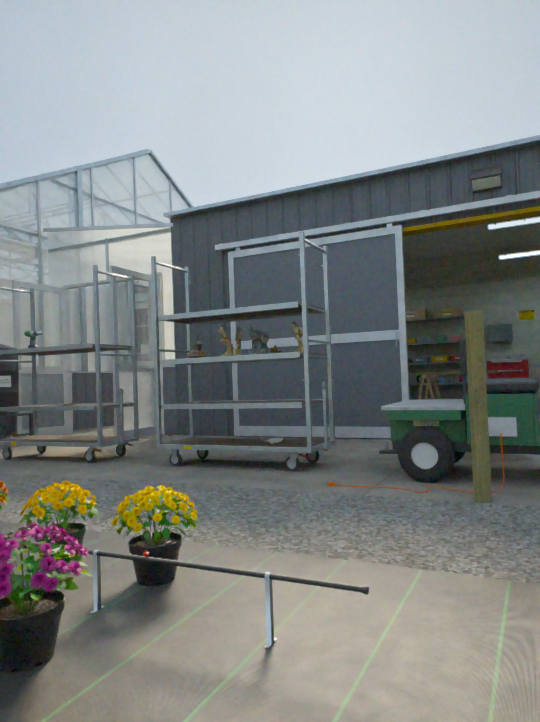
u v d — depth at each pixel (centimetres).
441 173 619.9
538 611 173.2
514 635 158.1
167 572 206.3
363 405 647.6
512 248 1023.7
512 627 162.9
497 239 948.4
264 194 704.5
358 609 177.9
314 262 676.7
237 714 125.4
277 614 176.2
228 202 727.9
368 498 335.5
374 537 255.2
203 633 165.2
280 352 479.7
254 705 128.5
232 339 724.6
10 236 843.8
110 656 154.0
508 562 217.4
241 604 184.9
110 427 961.0
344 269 659.6
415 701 128.1
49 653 153.2
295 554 234.5
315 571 213.3
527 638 156.2
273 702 129.4
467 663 143.8
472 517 284.9
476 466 317.3
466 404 365.0
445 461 369.1
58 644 162.7
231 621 172.4
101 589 203.8
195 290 762.2
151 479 429.1
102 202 1026.0
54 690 138.7
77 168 967.2
